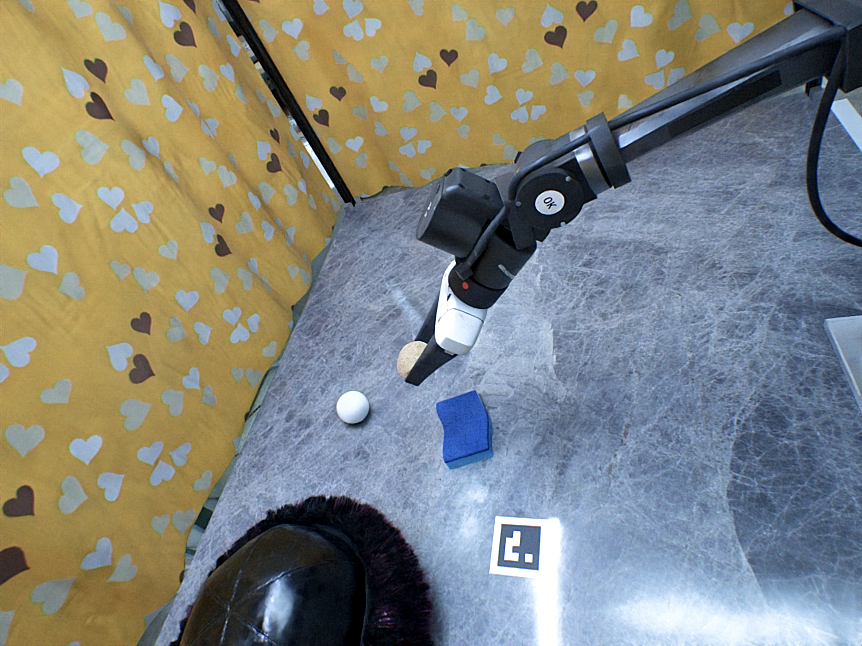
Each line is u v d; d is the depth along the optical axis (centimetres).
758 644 45.4
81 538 61.4
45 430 61.8
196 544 110.7
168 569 71.5
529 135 111.0
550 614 53.1
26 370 60.1
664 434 61.1
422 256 104.0
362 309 99.7
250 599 46.8
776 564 48.8
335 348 94.9
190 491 79.2
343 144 119.5
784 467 54.0
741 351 64.4
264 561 49.6
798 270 69.1
